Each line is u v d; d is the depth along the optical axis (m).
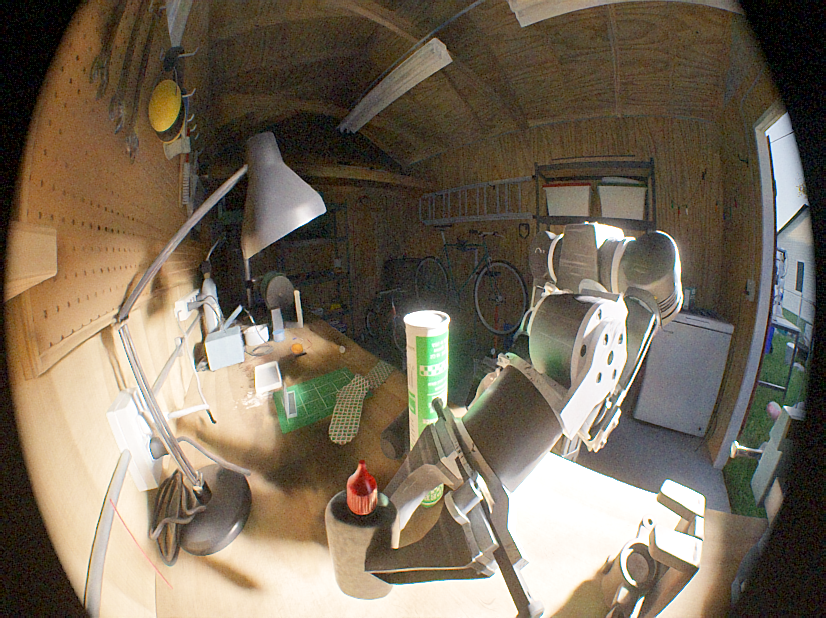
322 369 0.692
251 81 1.434
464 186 2.971
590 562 0.157
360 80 2.434
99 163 0.095
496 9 1.245
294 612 0.143
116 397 0.146
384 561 0.110
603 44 1.005
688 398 0.892
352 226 3.413
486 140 2.658
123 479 0.101
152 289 0.317
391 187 3.580
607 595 0.105
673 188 1.124
